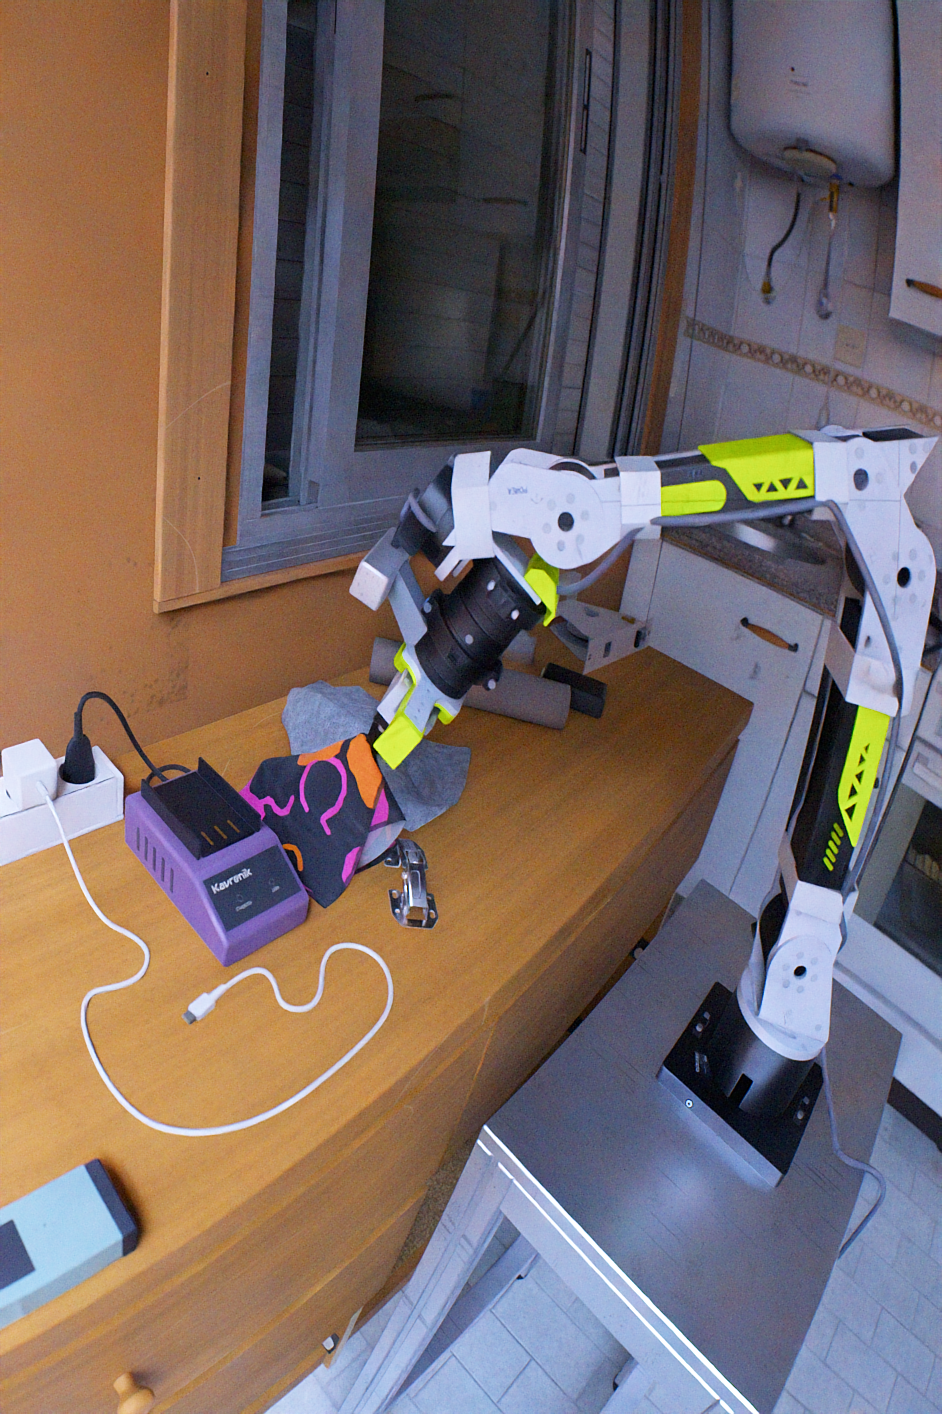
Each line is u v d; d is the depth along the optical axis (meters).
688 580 1.392
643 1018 0.557
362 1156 0.497
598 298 1.376
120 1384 0.415
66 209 0.588
